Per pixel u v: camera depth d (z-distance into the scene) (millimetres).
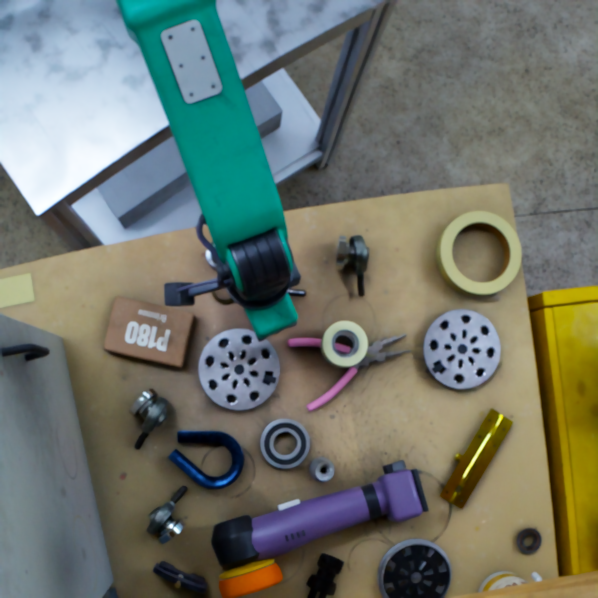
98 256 887
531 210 1725
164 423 938
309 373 931
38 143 909
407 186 1704
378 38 1019
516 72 1640
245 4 875
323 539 980
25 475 667
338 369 931
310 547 982
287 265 652
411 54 1625
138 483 954
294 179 1691
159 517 919
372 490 919
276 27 885
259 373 915
